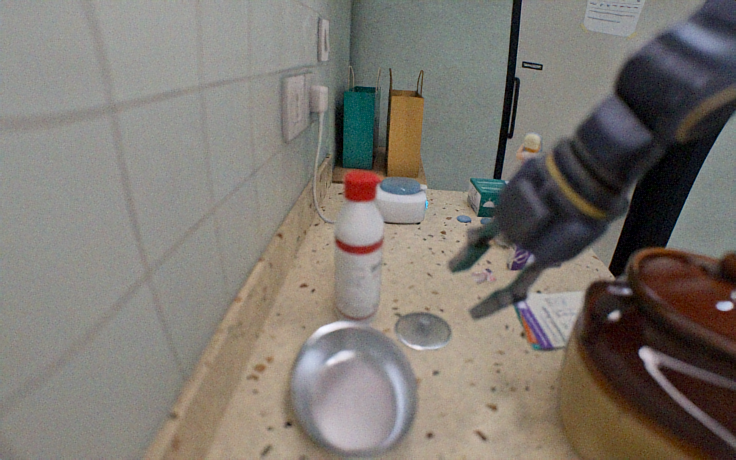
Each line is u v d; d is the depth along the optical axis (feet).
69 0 0.426
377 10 3.400
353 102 2.969
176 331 0.773
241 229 1.168
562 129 4.315
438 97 3.768
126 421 0.575
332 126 2.951
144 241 0.646
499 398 1.081
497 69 3.578
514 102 4.082
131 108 0.565
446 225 2.240
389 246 1.976
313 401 1.055
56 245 0.431
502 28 3.376
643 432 0.645
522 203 0.753
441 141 3.978
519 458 0.875
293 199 1.818
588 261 1.893
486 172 4.095
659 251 0.913
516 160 4.556
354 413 1.025
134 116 0.577
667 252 0.914
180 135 0.747
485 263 1.851
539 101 4.190
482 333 1.373
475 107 3.782
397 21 3.440
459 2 3.298
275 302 1.500
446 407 1.056
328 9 2.191
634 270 0.801
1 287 0.370
